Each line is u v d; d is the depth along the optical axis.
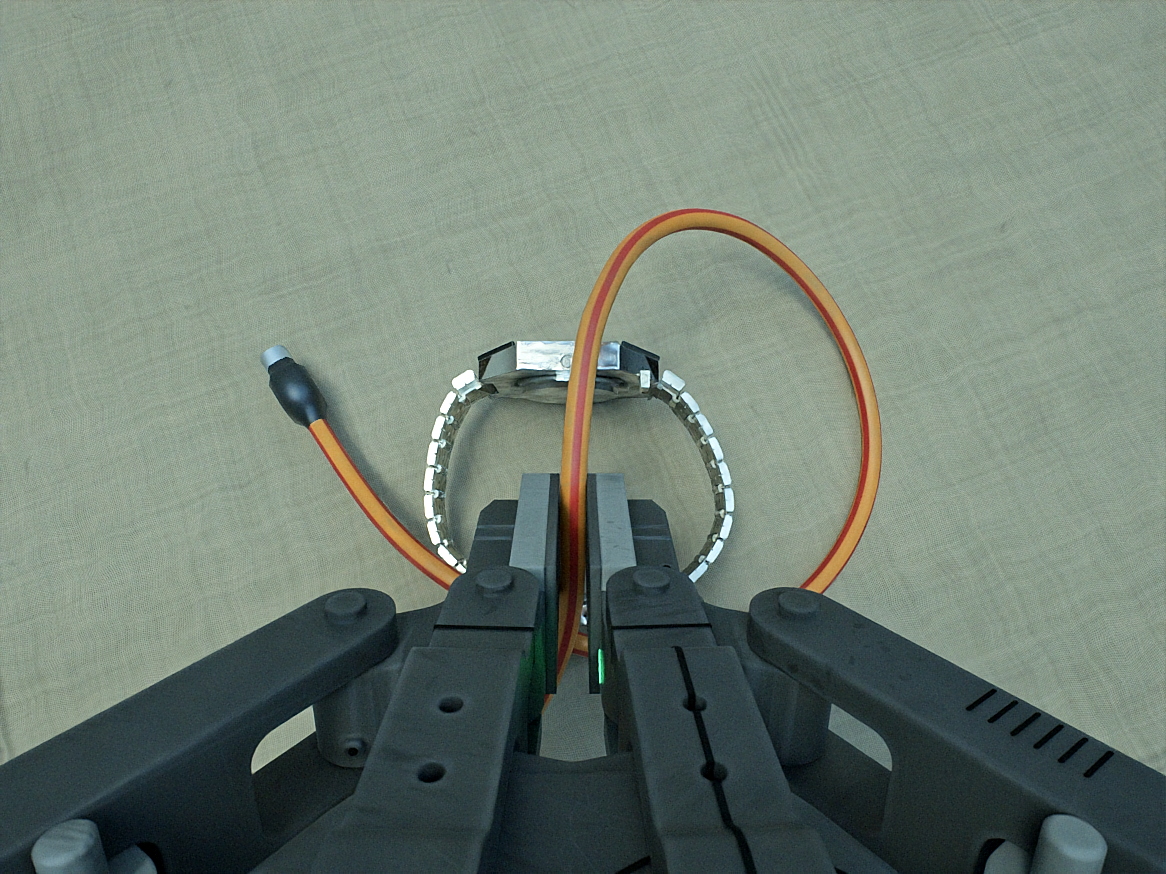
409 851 0.061
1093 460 0.201
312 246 0.220
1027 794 0.078
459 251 0.219
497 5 0.241
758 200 0.222
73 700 0.187
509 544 0.132
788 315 0.213
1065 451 0.202
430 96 0.233
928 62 0.234
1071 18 0.238
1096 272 0.215
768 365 0.209
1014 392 0.206
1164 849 0.071
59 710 0.187
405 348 0.211
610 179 0.224
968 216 0.220
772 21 0.239
